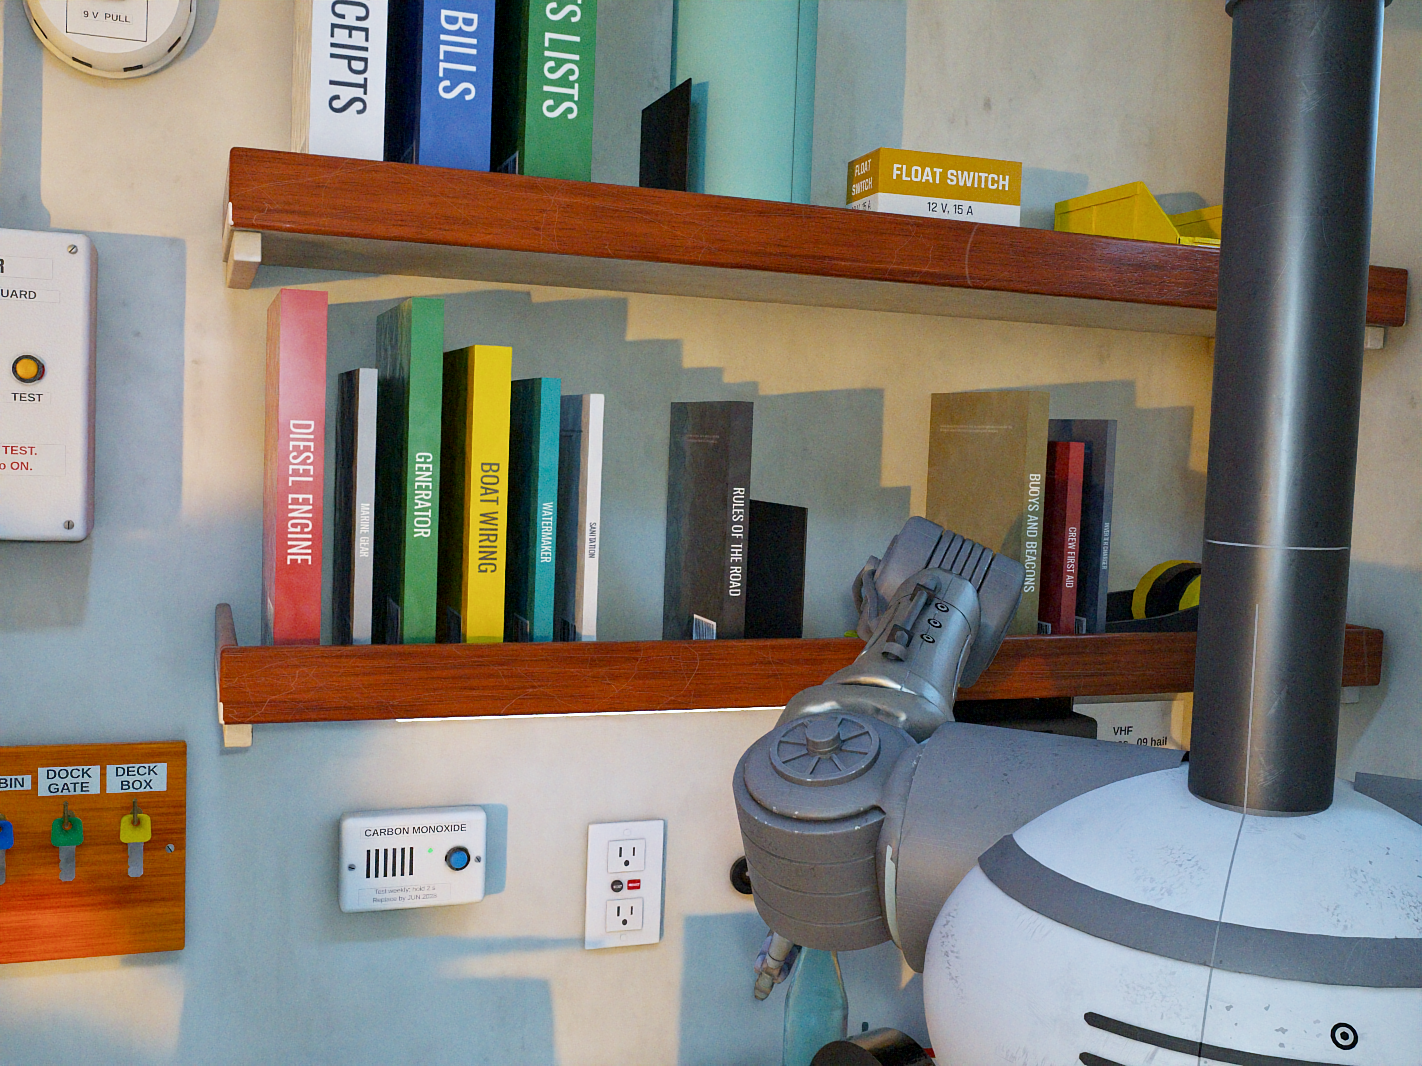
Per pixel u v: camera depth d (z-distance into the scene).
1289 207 0.491
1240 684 0.506
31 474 0.987
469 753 1.198
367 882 1.146
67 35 1.018
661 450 1.239
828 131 1.272
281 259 1.064
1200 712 0.522
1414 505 1.237
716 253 0.995
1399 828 0.503
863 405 1.305
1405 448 1.247
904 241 1.046
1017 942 0.500
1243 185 0.504
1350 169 0.489
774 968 1.032
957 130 1.318
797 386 1.280
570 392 1.206
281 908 1.153
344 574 1.017
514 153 0.997
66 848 1.064
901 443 1.321
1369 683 1.238
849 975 1.343
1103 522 1.162
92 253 1.007
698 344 1.244
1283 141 0.491
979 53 1.320
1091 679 1.133
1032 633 1.146
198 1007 1.135
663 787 1.263
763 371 1.267
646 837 1.253
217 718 1.124
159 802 1.100
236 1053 1.148
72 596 1.080
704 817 1.279
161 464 1.096
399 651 0.937
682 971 1.282
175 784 1.103
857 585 0.873
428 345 0.959
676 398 1.240
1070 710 1.207
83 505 1.002
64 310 0.987
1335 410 0.494
